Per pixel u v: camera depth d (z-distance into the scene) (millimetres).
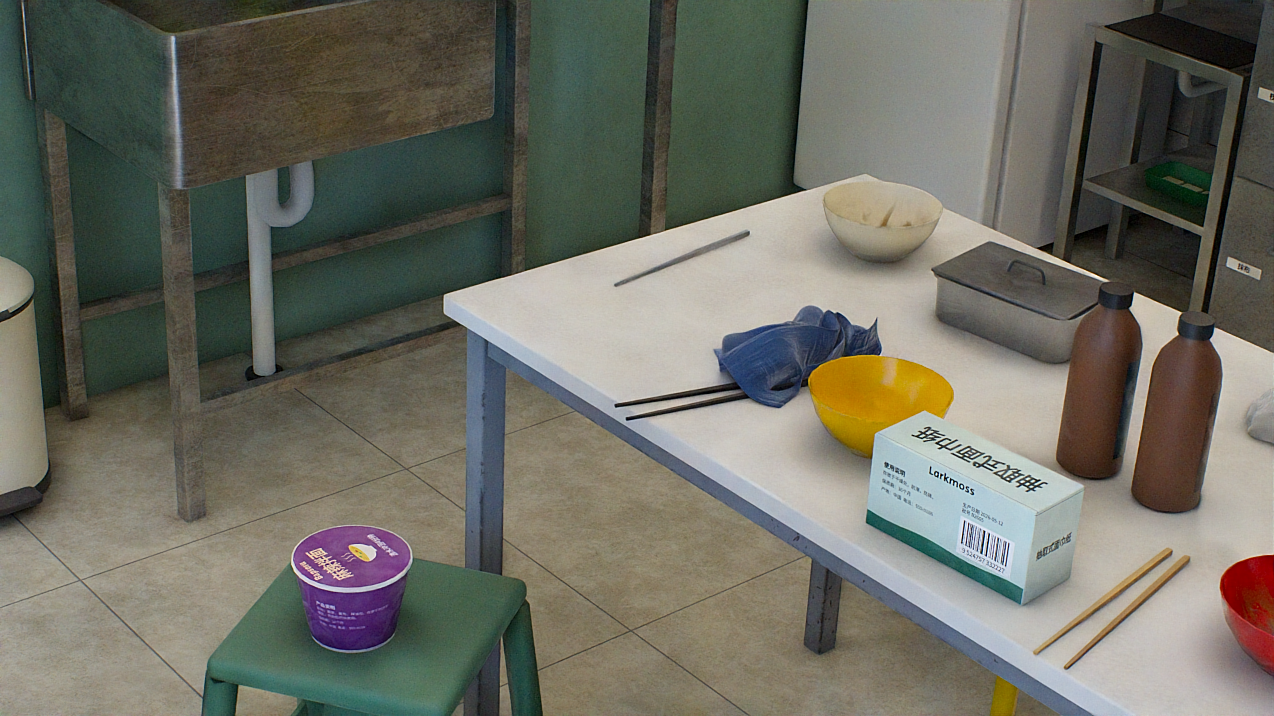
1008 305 2373
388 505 3467
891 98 4404
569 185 4317
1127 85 4455
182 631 3116
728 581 3308
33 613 3140
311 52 3173
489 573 2469
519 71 4027
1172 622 1910
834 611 3120
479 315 2418
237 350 3930
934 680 3093
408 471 3570
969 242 2675
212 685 2296
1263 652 1799
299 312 3991
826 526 2034
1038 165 4358
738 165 4620
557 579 3291
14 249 3549
